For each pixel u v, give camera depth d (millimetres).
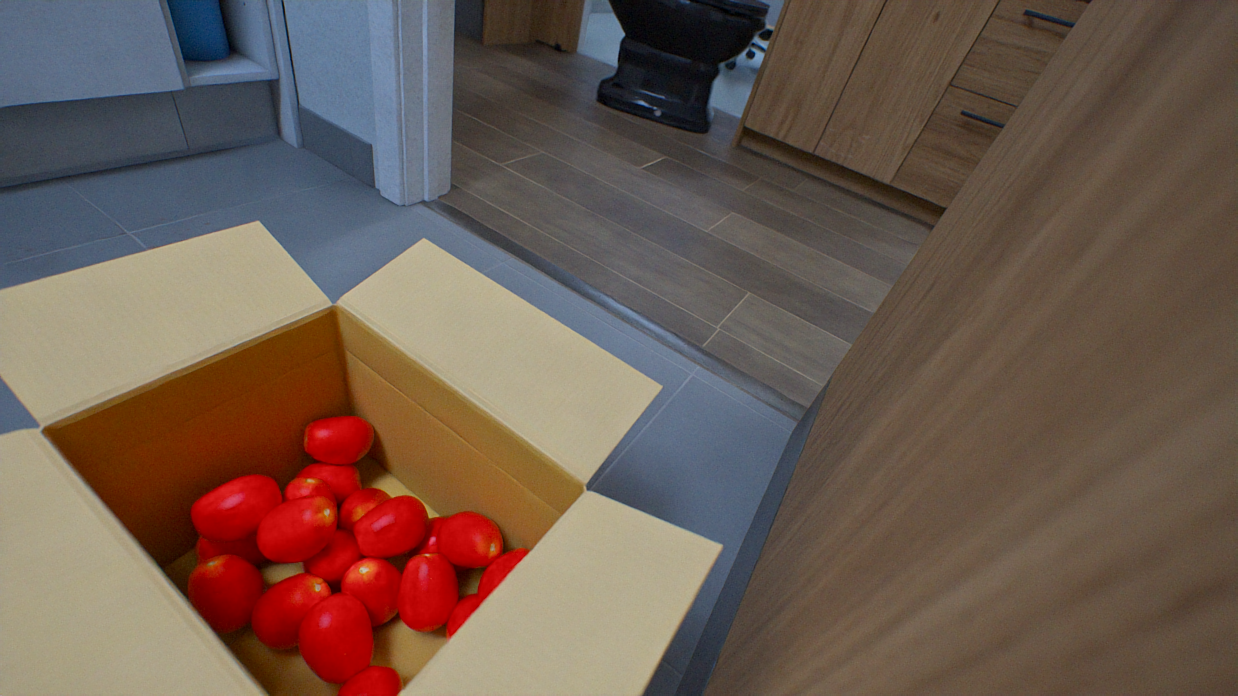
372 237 1047
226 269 495
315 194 1122
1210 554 92
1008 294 259
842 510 326
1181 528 100
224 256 501
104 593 296
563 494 453
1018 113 510
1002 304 259
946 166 1666
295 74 1170
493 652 314
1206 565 91
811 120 1816
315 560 500
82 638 275
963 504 185
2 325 391
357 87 1078
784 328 1116
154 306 448
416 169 1135
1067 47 461
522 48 2464
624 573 354
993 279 295
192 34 1065
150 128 1056
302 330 514
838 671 206
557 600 341
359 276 947
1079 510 128
